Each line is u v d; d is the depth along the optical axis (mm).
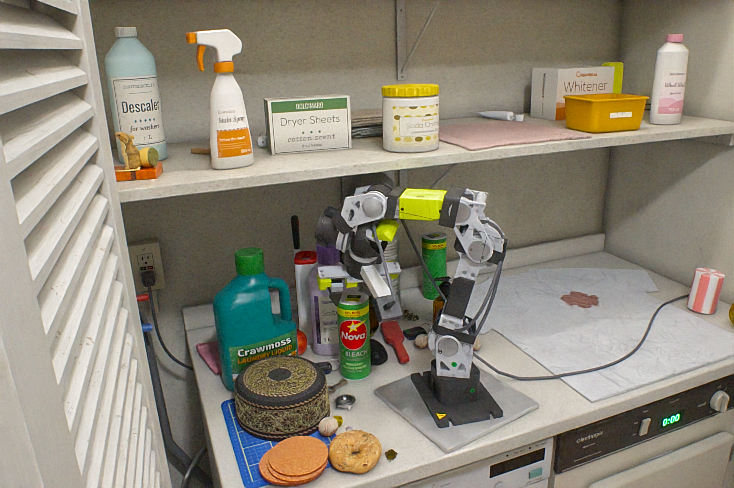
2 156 217
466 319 1108
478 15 1536
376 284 1056
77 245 366
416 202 1004
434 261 1558
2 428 201
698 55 1491
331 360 1283
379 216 1021
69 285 314
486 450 1028
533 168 1748
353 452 1014
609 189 1867
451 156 1102
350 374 1227
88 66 457
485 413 1076
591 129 1282
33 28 319
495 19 1558
